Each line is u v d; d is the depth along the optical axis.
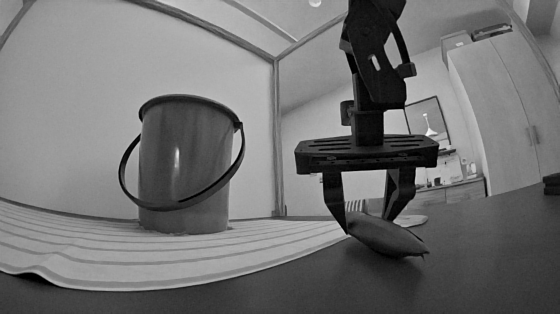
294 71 2.362
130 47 0.484
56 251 0.061
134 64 0.500
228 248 0.219
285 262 0.163
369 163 0.172
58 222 0.150
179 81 0.639
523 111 0.679
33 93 0.186
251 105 0.897
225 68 0.819
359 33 0.126
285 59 2.124
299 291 0.101
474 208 0.248
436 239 0.154
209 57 0.760
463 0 0.923
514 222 0.097
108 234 0.189
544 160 0.517
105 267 0.085
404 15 1.359
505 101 0.808
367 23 0.124
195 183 0.325
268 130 0.947
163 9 0.579
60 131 0.285
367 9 0.121
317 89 2.805
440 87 1.684
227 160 0.411
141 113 0.365
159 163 0.302
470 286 0.053
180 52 0.652
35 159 0.203
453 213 0.267
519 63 0.649
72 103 0.320
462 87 1.152
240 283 0.113
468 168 1.252
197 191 0.325
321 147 0.188
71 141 0.316
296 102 3.175
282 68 2.290
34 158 0.200
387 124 2.159
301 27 1.646
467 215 0.214
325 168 0.184
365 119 0.165
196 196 0.293
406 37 1.650
